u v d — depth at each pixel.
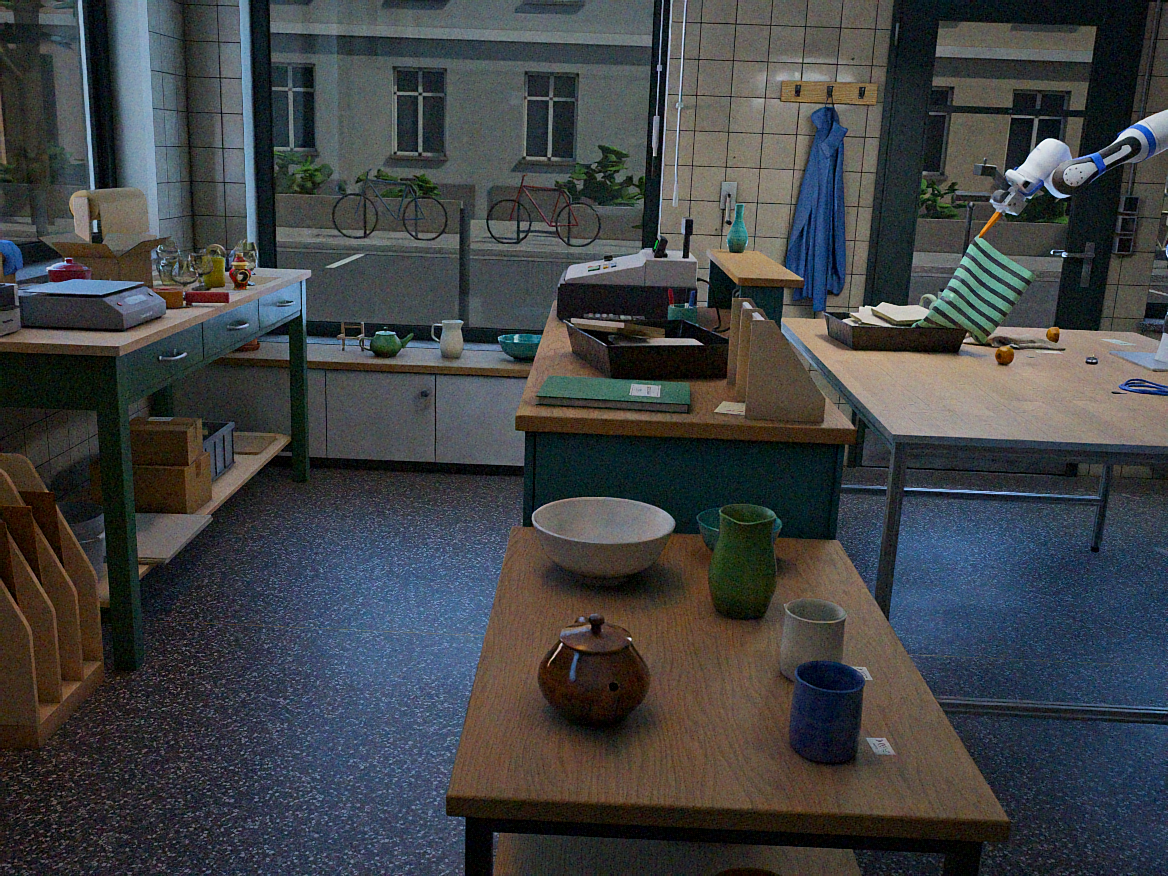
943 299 3.416
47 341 2.814
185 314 3.332
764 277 2.841
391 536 4.160
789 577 1.905
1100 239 5.031
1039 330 4.065
